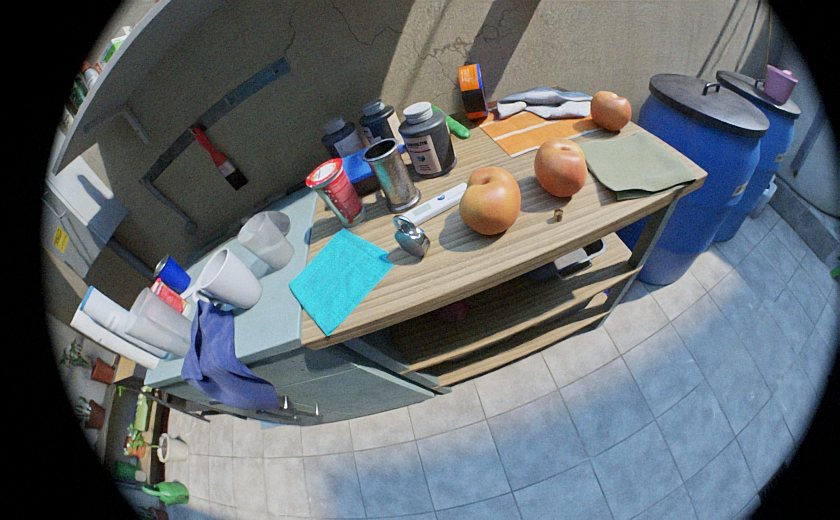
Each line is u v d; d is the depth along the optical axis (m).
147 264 0.613
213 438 0.932
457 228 0.368
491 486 0.666
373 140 0.391
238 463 0.829
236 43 0.349
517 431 0.775
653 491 0.467
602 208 0.321
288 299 0.369
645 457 0.559
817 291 0.474
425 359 0.587
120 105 0.263
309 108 0.531
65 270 0.380
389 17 0.432
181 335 0.395
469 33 0.500
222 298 0.325
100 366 0.640
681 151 0.521
